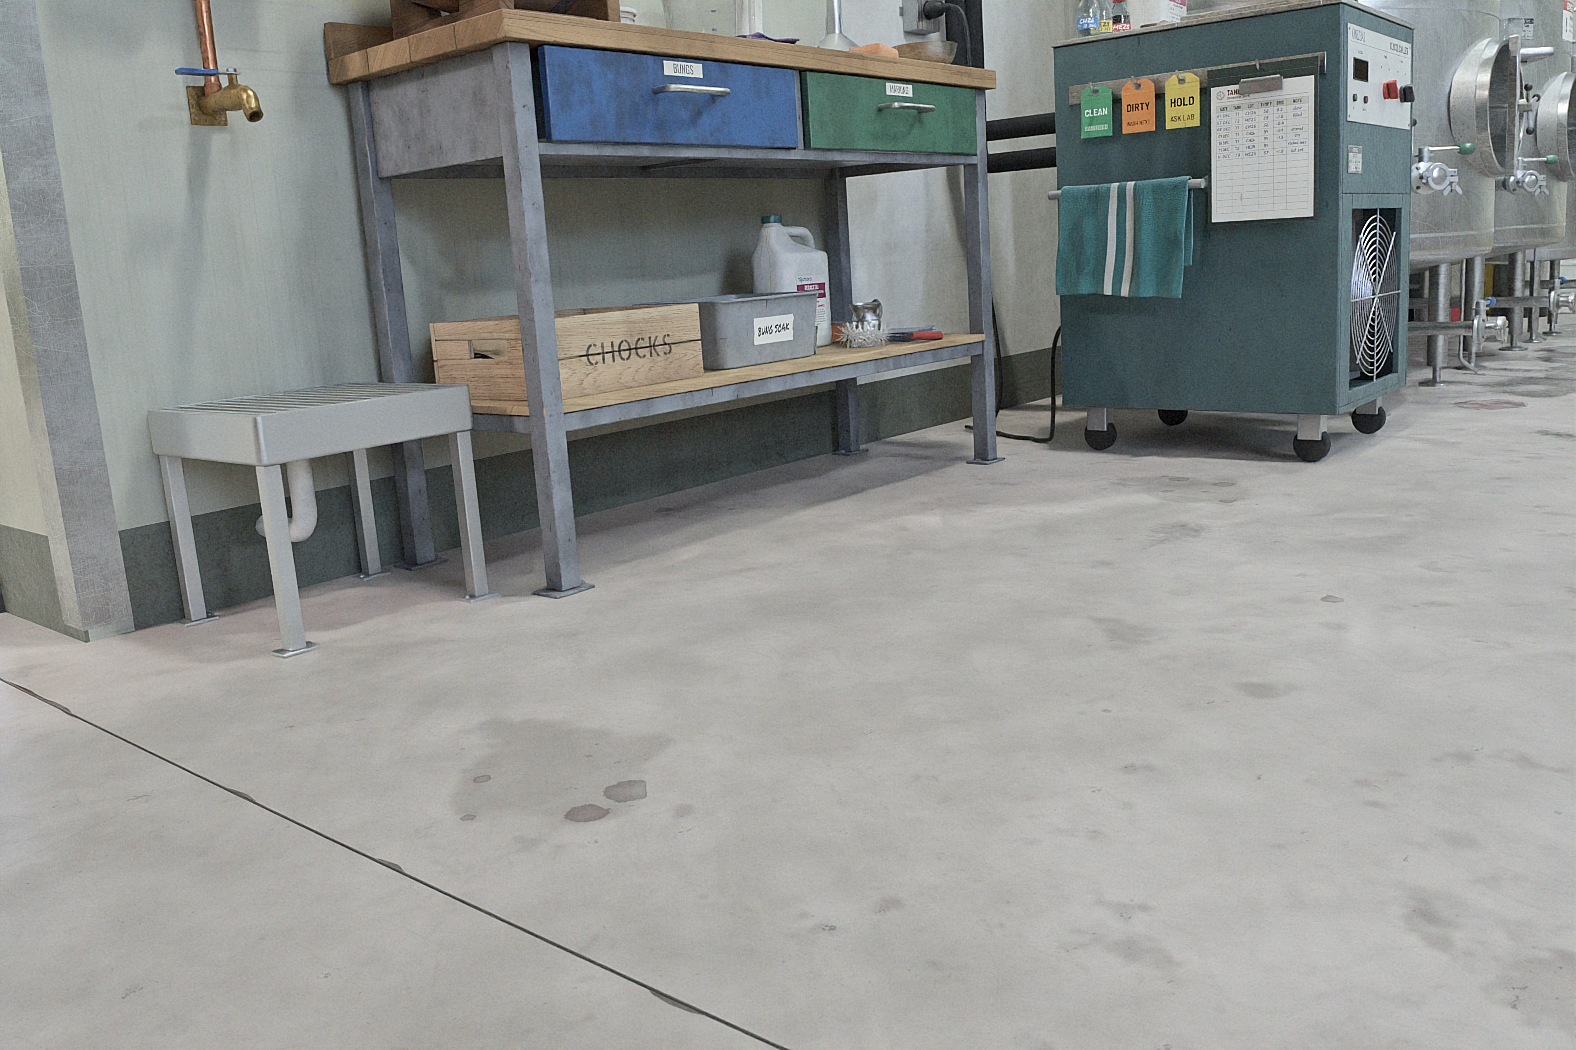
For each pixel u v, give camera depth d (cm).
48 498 189.1
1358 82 256.0
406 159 207.9
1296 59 250.0
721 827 115.4
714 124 216.4
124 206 189.8
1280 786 115.8
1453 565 184.7
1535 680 137.1
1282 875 99.8
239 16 200.6
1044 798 116.9
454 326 213.7
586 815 119.7
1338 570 186.3
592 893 104.6
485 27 183.7
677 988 90.0
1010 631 167.8
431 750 138.7
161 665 176.9
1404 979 84.6
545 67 188.5
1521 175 388.8
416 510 225.7
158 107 192.3
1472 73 311.7
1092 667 151.7
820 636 171.2
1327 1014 81.5
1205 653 153.8
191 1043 86.3
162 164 193.6
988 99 370.0
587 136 195.5
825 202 311.3
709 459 293.0
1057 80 287.1
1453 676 140.2
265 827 121.1
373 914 103.1
